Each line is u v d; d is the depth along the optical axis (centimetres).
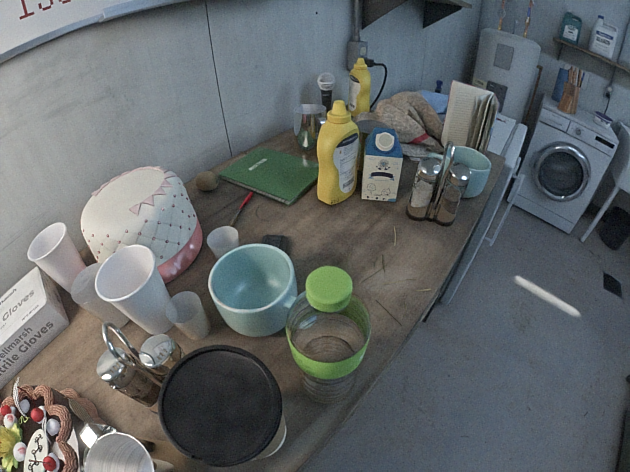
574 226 179.7
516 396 99.7
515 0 144.1
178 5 40.9
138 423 26.4
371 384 31.4
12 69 23.8
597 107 145.9
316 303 17.0
